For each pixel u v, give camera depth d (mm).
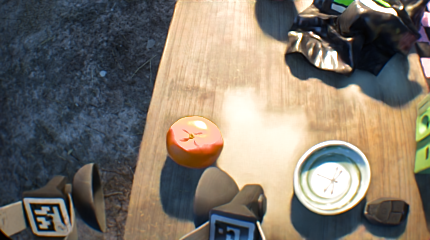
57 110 1064
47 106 1071
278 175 286
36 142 933
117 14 1491
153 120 339
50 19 1453
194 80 384
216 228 76
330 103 354
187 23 458
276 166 294
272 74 391
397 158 282
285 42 431
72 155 923
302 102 358
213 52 418
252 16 469
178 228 237
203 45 427
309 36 422
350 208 244
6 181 754
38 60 1248
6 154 852
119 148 975
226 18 466
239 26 454
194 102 360
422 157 258
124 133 1025
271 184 278
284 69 397
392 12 364
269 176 285
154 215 247
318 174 276
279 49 422
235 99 364
